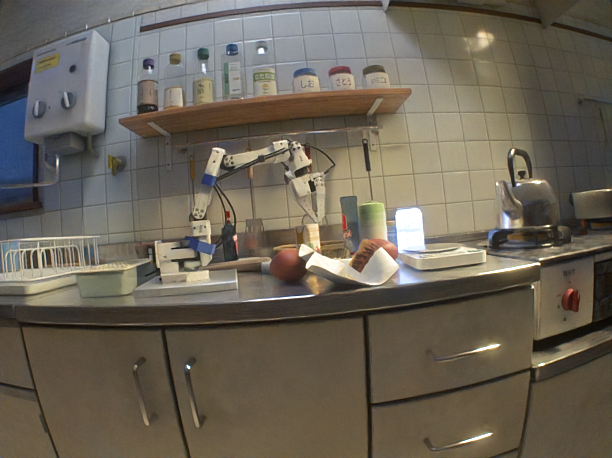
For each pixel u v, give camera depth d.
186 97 1.046
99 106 0.982
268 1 1.057
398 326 0.461
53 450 0.461
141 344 0.462
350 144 1.040
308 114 1.003
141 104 0.911
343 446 0.458
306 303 0.450
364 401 0.459
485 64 1.043
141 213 1.040
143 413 0.424
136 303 0.464
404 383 0.459
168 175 1.042
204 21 1.051
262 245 0.969
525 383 0.457
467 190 1.035
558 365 0.444
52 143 0.933
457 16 1.047
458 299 0.470
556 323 0.495
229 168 0.621
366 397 0.461
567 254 0.497
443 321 0.460
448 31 1.046
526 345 0.458
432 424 0.457
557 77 1.041
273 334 0.462
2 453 0.460
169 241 1.027
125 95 1.046
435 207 1.035
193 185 0.970
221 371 0.461
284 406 0.459
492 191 1.034
